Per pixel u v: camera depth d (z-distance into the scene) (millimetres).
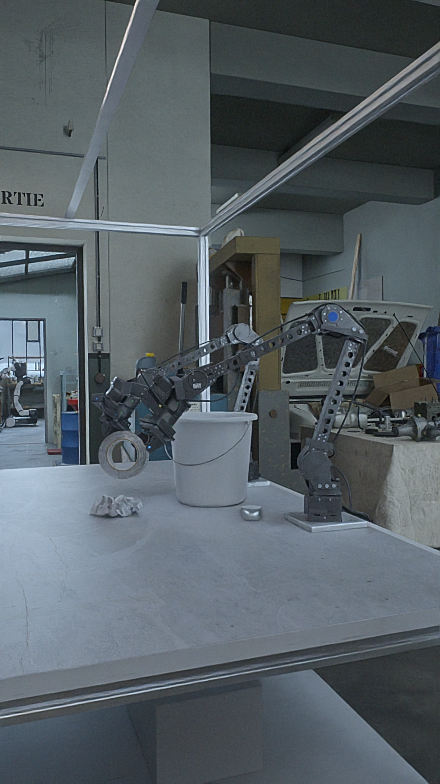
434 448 2872
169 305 4314
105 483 2250
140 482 2264
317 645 967
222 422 1780
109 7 4133
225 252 3340
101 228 2675
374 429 3323
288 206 9285
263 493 2037
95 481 2293
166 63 4266
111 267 4178
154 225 2752
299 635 956
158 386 1556
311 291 10877
